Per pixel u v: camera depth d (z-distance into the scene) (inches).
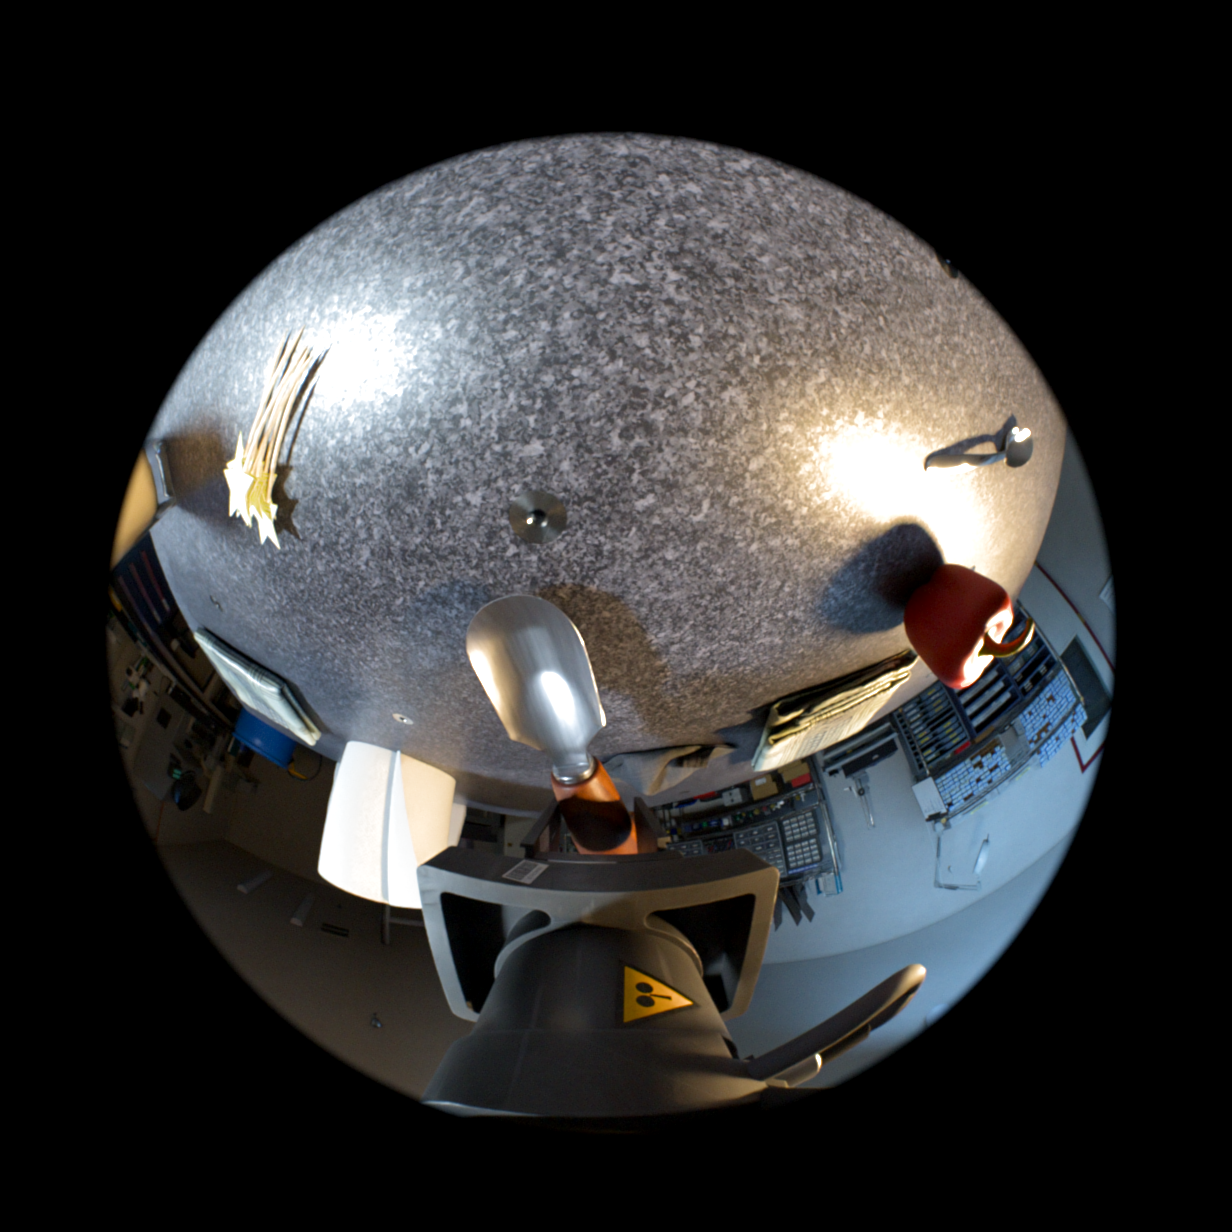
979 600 2.43
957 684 3.24
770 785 74.13
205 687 29.69
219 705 37.46
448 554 3.78
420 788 11.05
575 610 4.81
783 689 7.48
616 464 3.05
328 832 6.95
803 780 65.10
